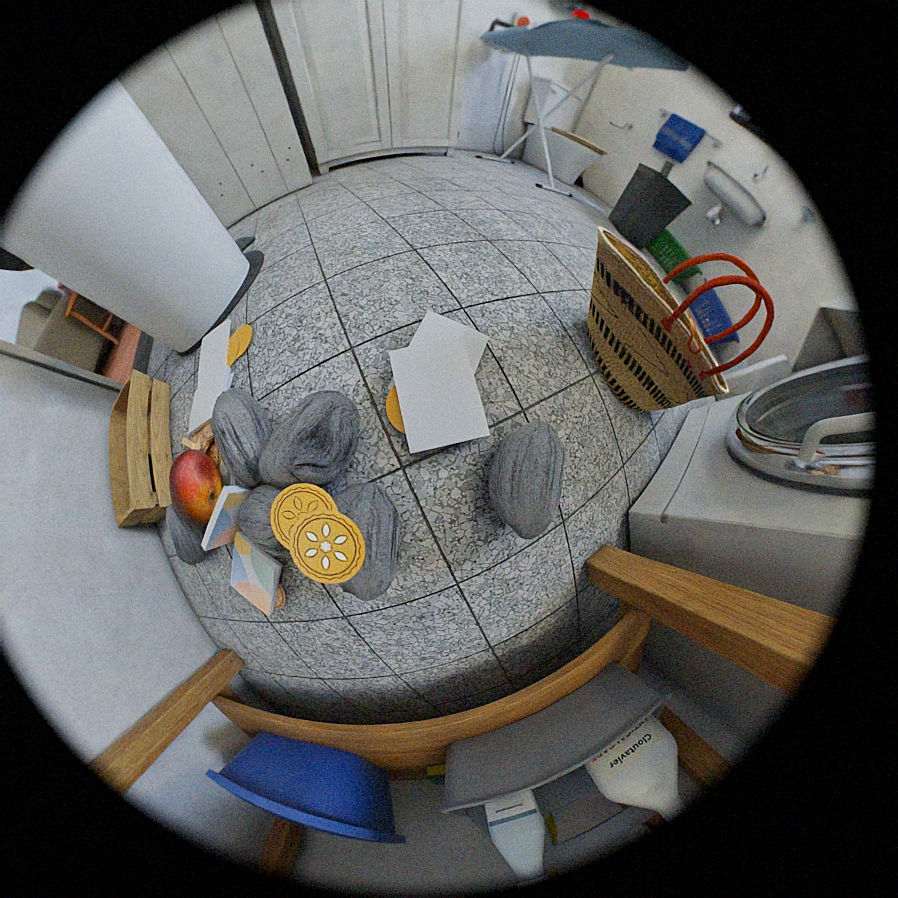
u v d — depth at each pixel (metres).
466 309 0.363
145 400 0.248
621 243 0.156
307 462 0.236
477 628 0.289
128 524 0.183
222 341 0.341
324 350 0.354
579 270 0.394
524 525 0.226
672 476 0.234
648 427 0.332
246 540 0.285
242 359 0.357
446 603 0.299
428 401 0.303
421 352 0.310
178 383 0.358
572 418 0.337
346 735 0.097
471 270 0.378
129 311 0.119
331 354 0.353
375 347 0.353
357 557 0.206
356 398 0.342
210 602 0.281
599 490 0.320
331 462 0.251
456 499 0.322
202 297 0.271
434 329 0.331
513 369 0.347
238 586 0.267
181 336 0.295
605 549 0.281
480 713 0.115
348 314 0.364
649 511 0.232
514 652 0.273
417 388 0.306
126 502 0.203
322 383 0.346
